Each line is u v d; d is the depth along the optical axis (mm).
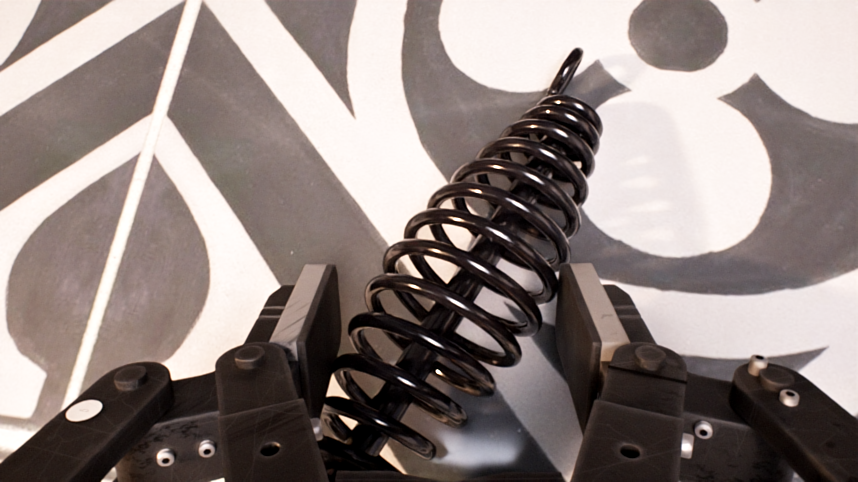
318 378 132
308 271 147
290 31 213
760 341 170
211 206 196
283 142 201
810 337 170
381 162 196
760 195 182
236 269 190
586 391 123
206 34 216
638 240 182
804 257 176
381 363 134
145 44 217
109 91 212
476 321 137
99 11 223
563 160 159
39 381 185
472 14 209
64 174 204
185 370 182
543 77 200
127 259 194
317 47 210
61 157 206
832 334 169
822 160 184
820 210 179
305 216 193
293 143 200
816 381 166
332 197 194
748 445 103
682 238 181
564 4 207
